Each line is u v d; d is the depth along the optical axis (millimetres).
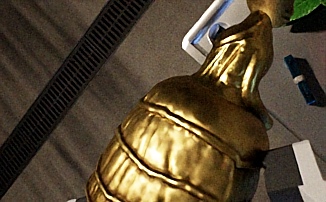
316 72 400
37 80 1423
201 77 114
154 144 103
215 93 107
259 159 102
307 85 381
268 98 419
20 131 1451
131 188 103
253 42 106
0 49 1501
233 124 98
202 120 98
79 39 1352
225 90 107
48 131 1397
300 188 84
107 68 1302
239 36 109
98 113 1312
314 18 402
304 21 406
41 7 1424
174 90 109
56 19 1395
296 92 408
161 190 99
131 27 1270
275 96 416
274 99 416
